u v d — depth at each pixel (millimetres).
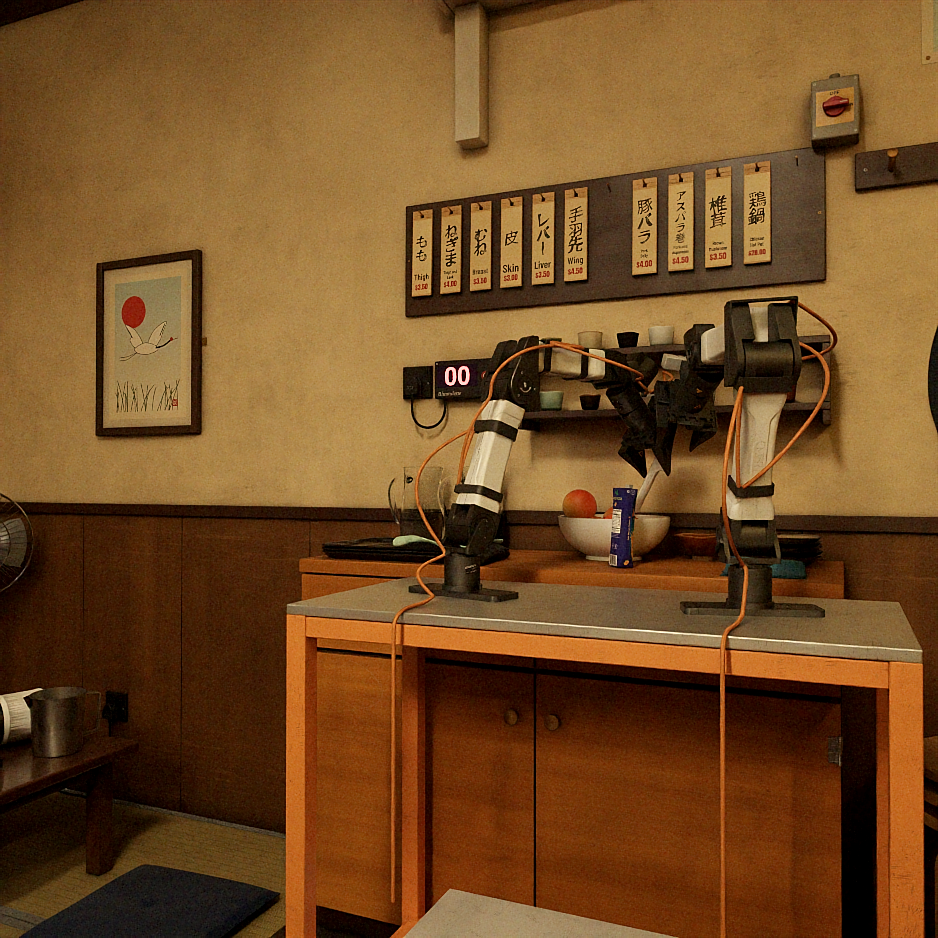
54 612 2838
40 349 2879
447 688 1749
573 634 1157
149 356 2662
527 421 2062
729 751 1520
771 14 1932
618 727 1603
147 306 2668
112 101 2756
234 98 2554
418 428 2288
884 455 1828
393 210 2327
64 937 1807
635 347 1918
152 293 2660
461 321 2240
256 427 2507
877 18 1843
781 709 1486
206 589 2577
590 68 2104
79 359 2804
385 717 1807
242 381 2530
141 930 1825
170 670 2631
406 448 2303
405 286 2295
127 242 2723
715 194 1954
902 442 1814
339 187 2399
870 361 1841
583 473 2100
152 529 2667
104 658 2744
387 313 2331
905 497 1811
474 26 2163
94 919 1868
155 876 2072
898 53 1826
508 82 2193
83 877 2176
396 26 2330
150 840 2399
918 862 987
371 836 1818
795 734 1476
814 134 1835
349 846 1840
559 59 2137
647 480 1768
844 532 1858
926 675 1791
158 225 2671
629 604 1348
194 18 2621
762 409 1204
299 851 1333
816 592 1463
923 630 1794
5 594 2935
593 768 1622
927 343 1797
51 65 2872
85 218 2800
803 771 1470
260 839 2407
